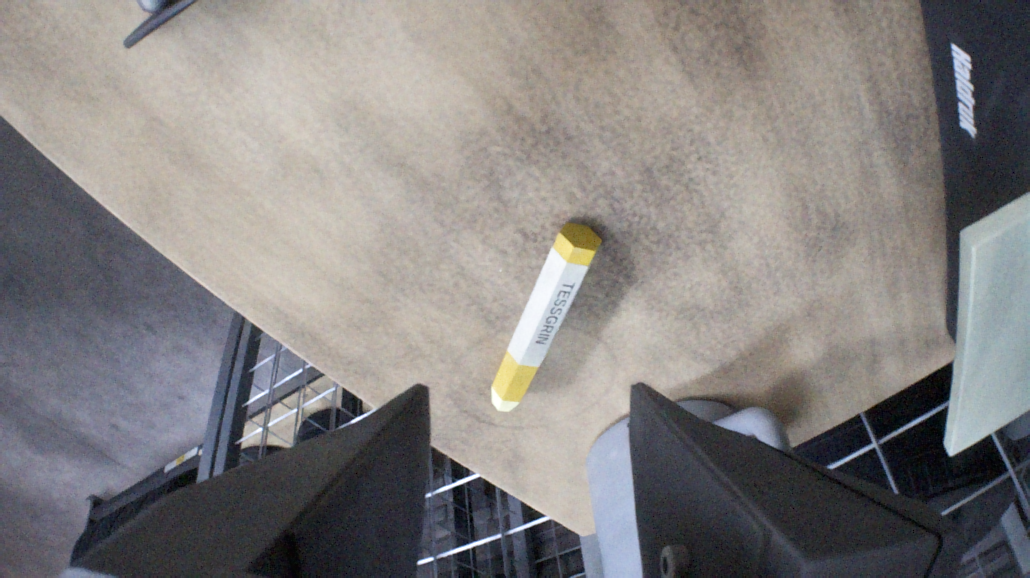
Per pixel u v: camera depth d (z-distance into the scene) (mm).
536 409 264
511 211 193
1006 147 128
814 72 166
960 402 158
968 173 160
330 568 68
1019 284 122
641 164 185
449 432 270
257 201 180
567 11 150
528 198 190
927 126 180
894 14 151
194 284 1509
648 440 108
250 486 70
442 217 192
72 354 1638
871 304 242
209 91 153
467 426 268
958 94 142
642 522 110
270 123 163
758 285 226
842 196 200
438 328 225
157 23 125
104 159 161
